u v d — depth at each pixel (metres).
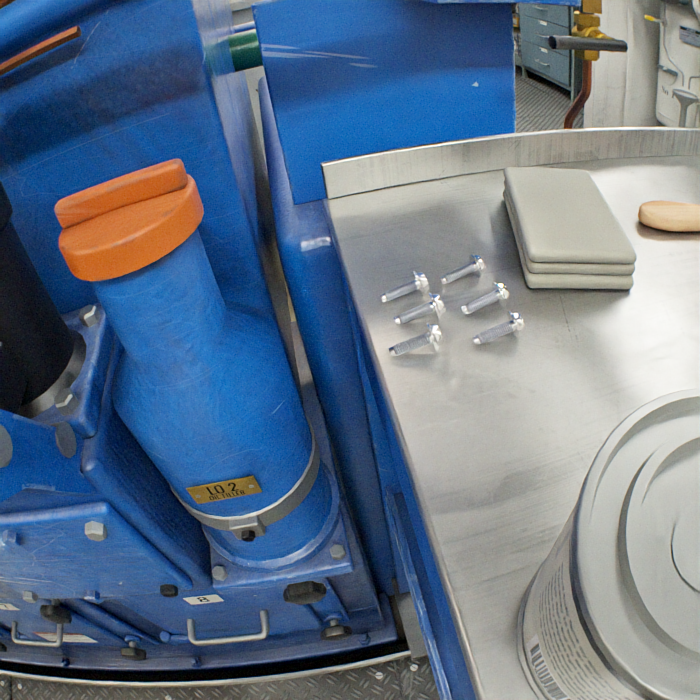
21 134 0.297
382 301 0.271
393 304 0.269
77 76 0.282
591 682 0.084
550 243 0.249
